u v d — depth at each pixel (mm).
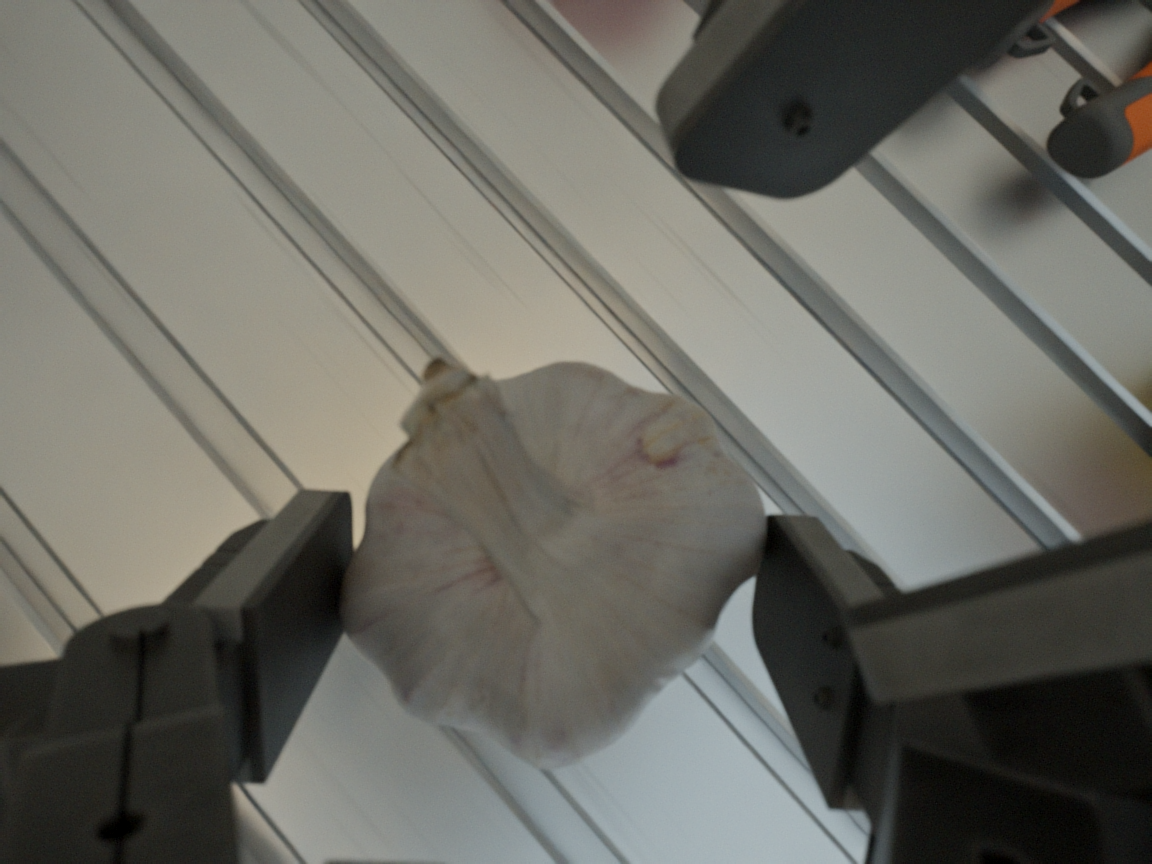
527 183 195
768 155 72
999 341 205
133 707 60
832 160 75
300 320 175
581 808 156
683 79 66
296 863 155
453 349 179
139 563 155
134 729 51
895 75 66
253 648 78
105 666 65
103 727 58
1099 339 211
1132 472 201
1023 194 221
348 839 148
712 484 100
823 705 85
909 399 205
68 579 163
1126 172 230
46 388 162
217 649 77
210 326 172
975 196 218
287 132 188
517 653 87
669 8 219
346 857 147
